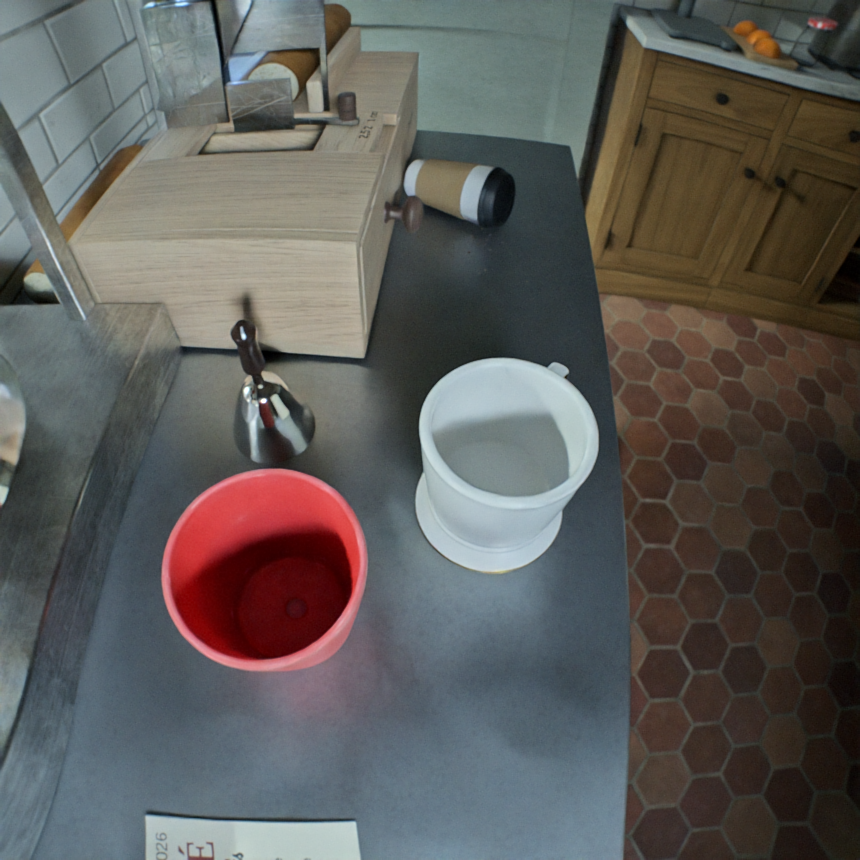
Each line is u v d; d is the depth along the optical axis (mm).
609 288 1805
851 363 1733
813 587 1269
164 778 285
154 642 335
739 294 1734
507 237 566
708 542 1348
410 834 278
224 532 316
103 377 377
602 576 373
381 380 459
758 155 1296
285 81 420
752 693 1124
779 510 1400
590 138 1691
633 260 1707
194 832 265
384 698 326
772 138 1239
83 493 328
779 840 927
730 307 1789
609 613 358
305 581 358
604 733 314
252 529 332
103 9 536
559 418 354
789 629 1208
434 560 377
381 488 406
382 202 454
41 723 262
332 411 441
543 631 352
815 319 1753
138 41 623
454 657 342
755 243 1557
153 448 417
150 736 299
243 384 387
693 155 1357
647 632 1222
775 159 1294
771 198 1404
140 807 271
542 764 304
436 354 475
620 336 1725
